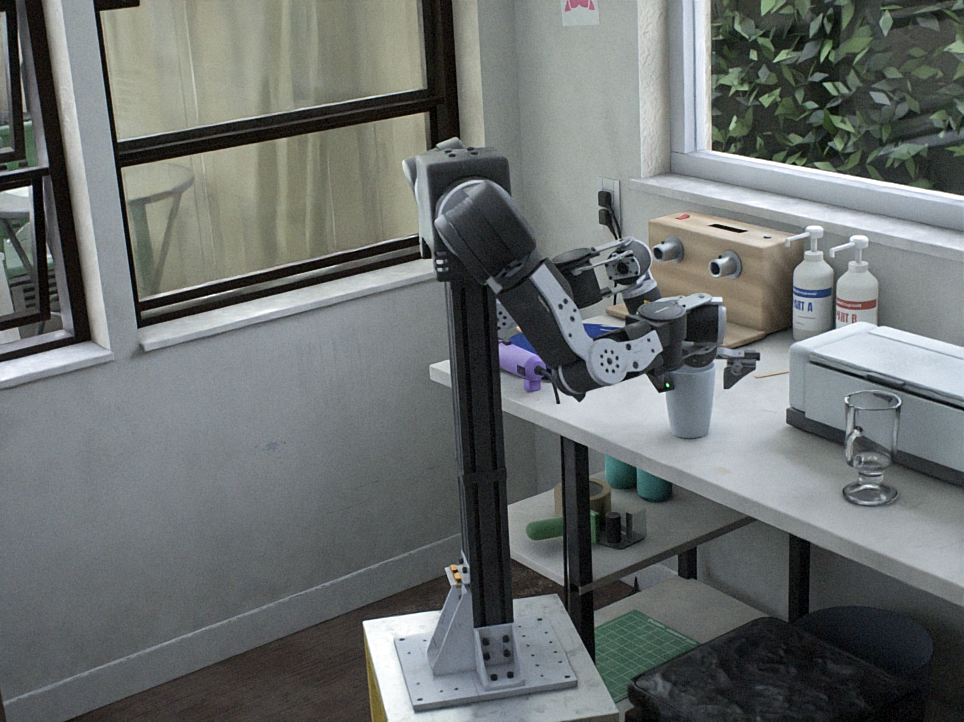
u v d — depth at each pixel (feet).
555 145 10.845
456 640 7.218
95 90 9.134
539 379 8.341
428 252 6.914
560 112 10.709
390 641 7.654
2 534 9.450
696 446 7.485
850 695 7.028
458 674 7.254
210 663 10.563
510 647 7.265
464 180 6.388
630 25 9.905
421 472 11.339
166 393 9.906
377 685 7.344
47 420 9.452
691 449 7.453
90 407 9.606
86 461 9.677
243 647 10.699
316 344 10.514
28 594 9.652
